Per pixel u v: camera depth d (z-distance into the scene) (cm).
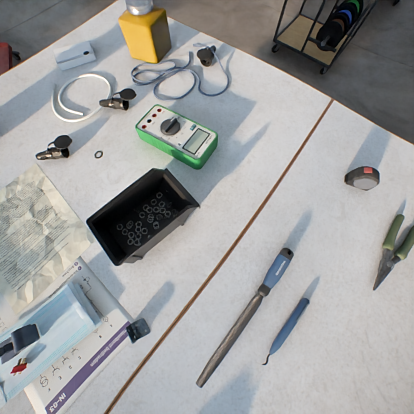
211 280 39.7
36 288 38.5
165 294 38.8
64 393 33.3
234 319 37.4
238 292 39.0
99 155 48.0
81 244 41.5
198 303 38.3
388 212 43.9
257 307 37.1
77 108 52.7
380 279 38.0
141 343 35.9
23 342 31.3
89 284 39.0
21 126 51.0
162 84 55.0
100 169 46.9
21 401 33.4
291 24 176.3
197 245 41.7
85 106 52.9
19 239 41.6
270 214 43.7
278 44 171.6
